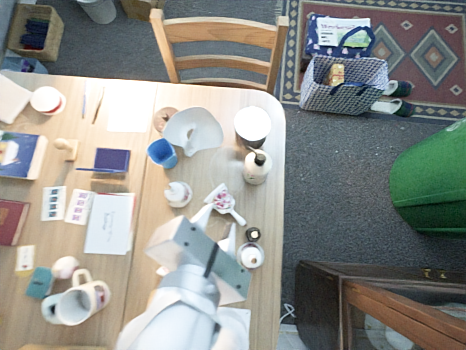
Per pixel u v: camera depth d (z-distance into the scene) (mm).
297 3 1821
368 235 1490
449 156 1101
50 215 743
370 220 1509
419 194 1289
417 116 1655
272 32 744
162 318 261
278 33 738
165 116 739
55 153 785
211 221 754
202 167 788
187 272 302
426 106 1672
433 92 1695
